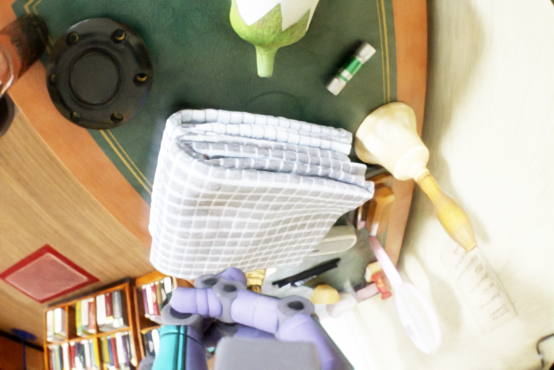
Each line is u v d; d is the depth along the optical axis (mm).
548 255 181
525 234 216
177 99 214
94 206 1392
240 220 231
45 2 118
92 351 1565
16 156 1000
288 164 212
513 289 250
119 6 148
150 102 208
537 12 109
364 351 1646
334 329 1812
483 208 288
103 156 225
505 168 228
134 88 177
